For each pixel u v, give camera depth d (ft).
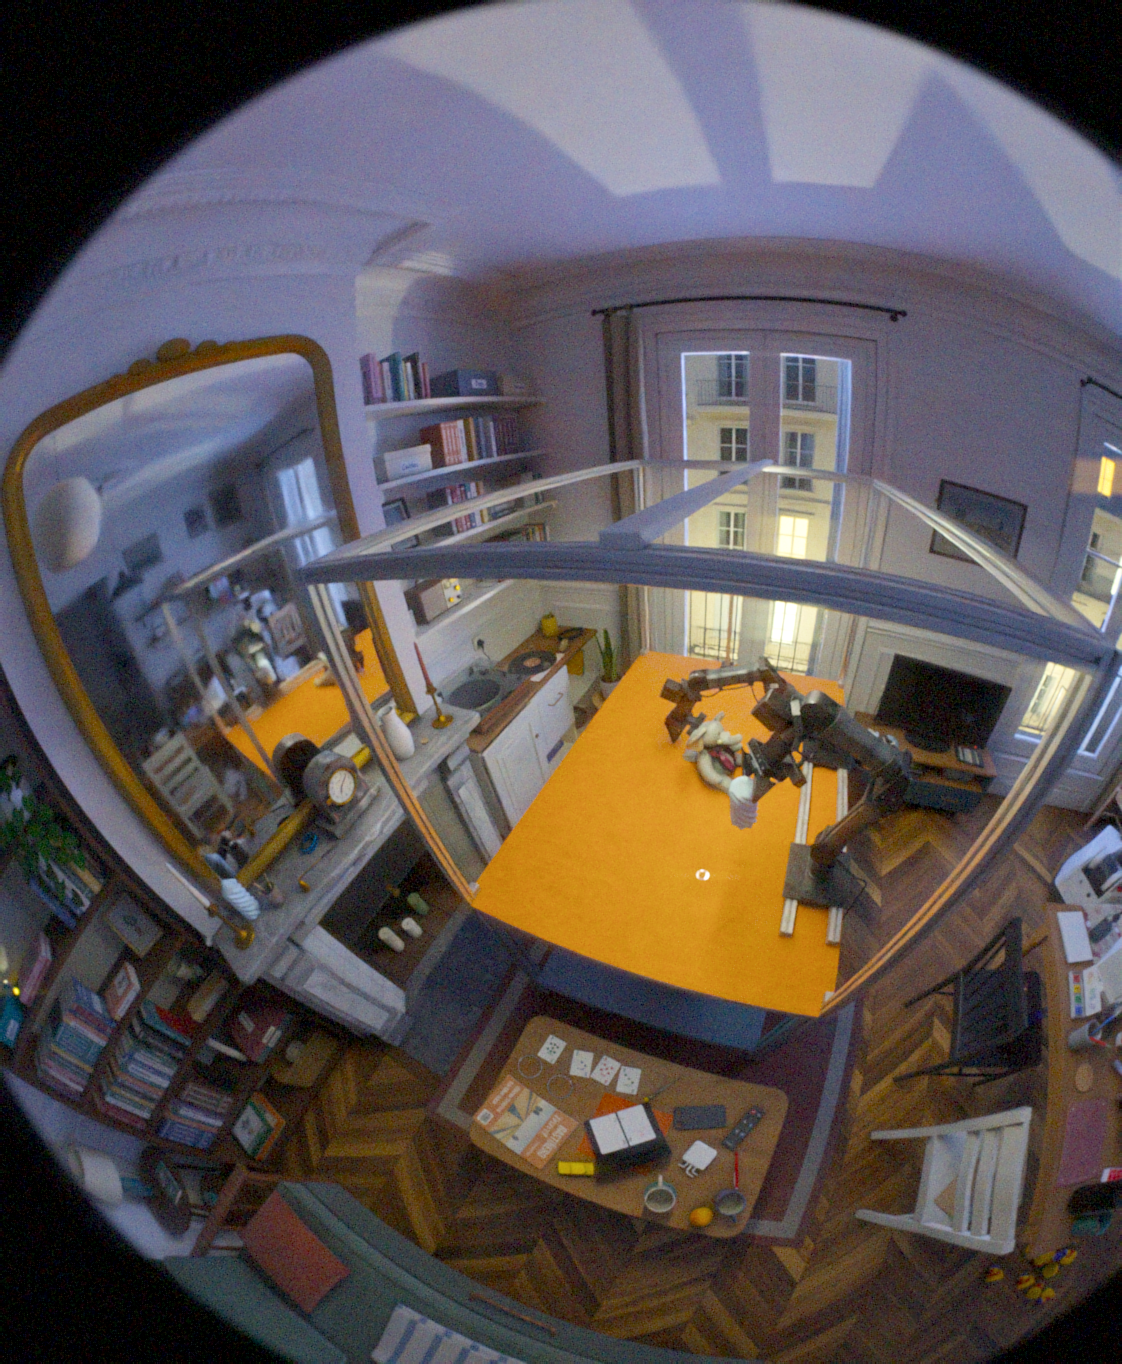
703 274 4.065
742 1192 2.176
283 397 2.140
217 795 2.524
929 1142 2.160
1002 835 1.083
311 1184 1.755
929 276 2.691
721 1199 2.129
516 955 4.204
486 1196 2.701
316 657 3.473
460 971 5.489
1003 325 2.717
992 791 7.553
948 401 4.085
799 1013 2.566
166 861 1.963
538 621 9.385
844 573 0.880
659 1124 2.878
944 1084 3.372
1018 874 5.839
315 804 3.364
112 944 1.470
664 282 4.336
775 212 2.295
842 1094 3.699
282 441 2.357
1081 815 6.499
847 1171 2.761
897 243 2.241
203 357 1.157
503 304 4.938
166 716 1.973
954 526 1.777
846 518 6.072
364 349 3.385
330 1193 1.831
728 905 3.411
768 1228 2.293
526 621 8.914
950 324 3.234
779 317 4.282
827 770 4.641
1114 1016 1.488
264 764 3.032
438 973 5.422
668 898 3.508
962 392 3.876
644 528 1.026
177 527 1.710
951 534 1.829
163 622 1.819
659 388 5.795
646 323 4.973
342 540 3.417
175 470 1.488
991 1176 1.062
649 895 3.542
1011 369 3.180
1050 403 3.135
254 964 2.240
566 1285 1.667
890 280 3.102
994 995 3.215
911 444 4.801
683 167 1.589
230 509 2.143
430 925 6.106
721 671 4.425
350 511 3.321
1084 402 2.696
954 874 1.352
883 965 1.796
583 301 4.897
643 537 1.022
